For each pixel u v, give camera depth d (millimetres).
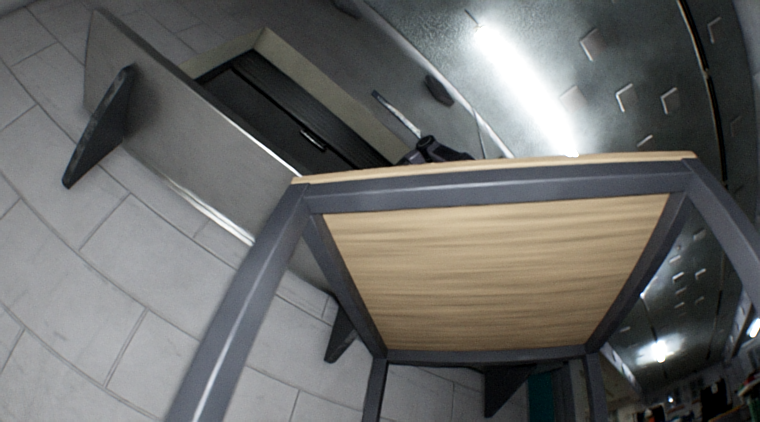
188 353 508
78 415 282
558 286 476
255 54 1445
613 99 3107
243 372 568
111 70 465
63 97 496
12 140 359
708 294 5202
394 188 356
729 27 1815
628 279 427
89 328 383
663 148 3298
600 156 313
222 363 220
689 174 252
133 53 436
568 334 589
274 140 2721
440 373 972
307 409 614
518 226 400
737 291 4929
